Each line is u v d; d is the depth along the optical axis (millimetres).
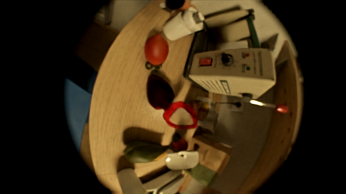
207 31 329
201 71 224
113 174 100
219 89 296
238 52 160
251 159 307
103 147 98
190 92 327
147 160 132
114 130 123
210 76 203
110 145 112
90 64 428
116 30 494
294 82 134
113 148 117
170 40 205
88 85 443
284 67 204
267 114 337
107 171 89
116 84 123
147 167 195
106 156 99
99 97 98
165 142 254
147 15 129
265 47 114
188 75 258
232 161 382
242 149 376
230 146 359
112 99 120
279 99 257
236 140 426
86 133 415
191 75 246
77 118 105
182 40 242
